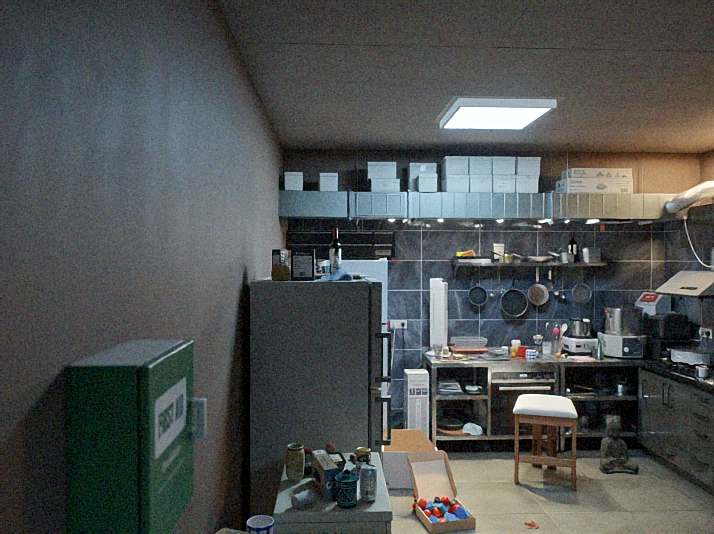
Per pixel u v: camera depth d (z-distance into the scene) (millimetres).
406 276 5852
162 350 1119
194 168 1854
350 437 2863
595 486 4592
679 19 2395
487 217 4960
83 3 1024
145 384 961
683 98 3570
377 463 2486
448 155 5297
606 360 5416
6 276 783
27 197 836
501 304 5807
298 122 4220
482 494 4432
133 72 1283
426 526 3879
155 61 1443
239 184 2759
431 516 3919
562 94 3488
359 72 3085
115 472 962
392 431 5130
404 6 2277
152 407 981
